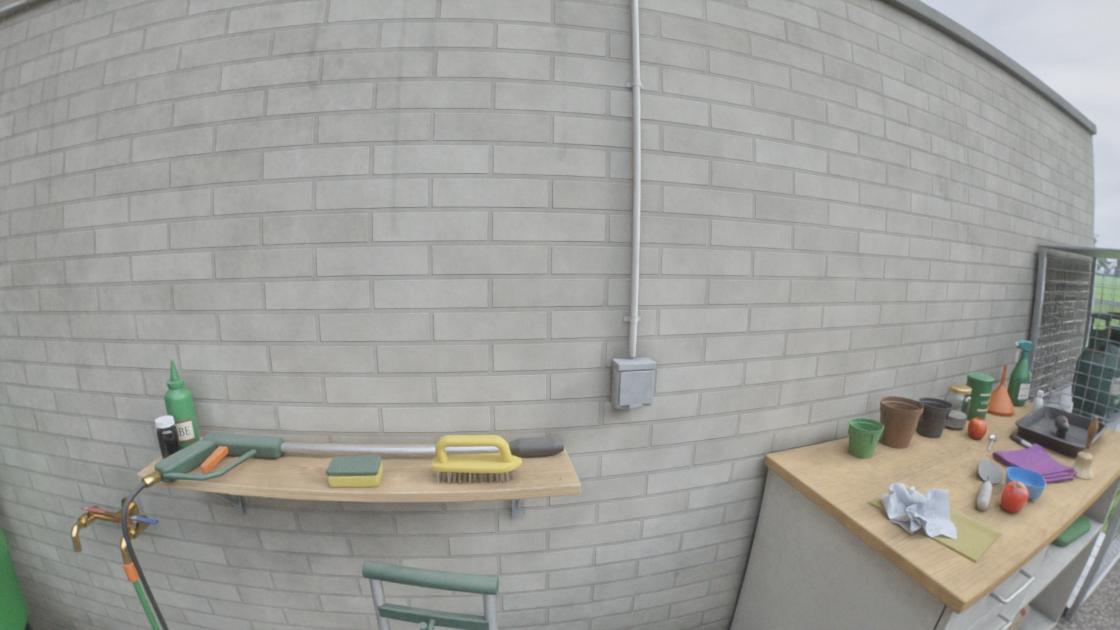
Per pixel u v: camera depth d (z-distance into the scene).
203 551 0.832
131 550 0.496
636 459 0.986
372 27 0.762
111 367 0.741
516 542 0.965
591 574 1.015
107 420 0.750
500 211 0.860
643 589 1.052
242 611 0.869
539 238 0.881
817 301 1.020
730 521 1.067
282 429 0.838
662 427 0.986
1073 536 0.724
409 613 0.623
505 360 0.902
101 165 0.679
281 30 0.726
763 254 0.974
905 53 0.987
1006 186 1.143
